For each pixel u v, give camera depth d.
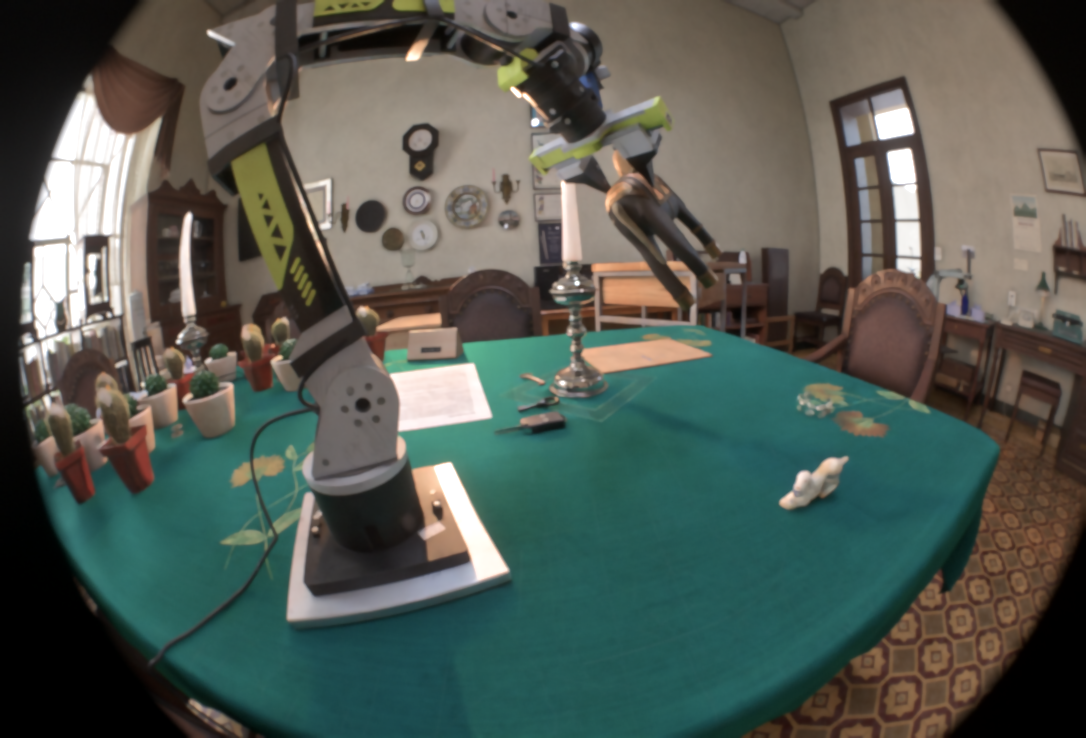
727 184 2.845
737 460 0.362
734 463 0.357
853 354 0.954
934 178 1.497
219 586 0.130
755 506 0.277
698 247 2.918
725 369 0.697
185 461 0.290
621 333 1.134
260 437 0.420
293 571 0.175
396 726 0.083
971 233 1.259
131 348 0.898
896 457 0.279
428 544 0.224
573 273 0.597
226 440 0.388
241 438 0.405
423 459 0.405
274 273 0.158
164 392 0.378
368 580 0.182
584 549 0.255
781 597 0.168
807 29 2.149
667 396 0.580
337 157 2.166
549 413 0.508
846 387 0.513
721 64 2.559
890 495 0.225
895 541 0.167
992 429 0.962
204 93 0.089
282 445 0.405
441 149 2.348
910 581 0.120
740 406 0.508
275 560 0.191
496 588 0.213
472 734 0.090
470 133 2.363
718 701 0.101
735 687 0.107
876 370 0.845
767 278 2.947
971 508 0.156
